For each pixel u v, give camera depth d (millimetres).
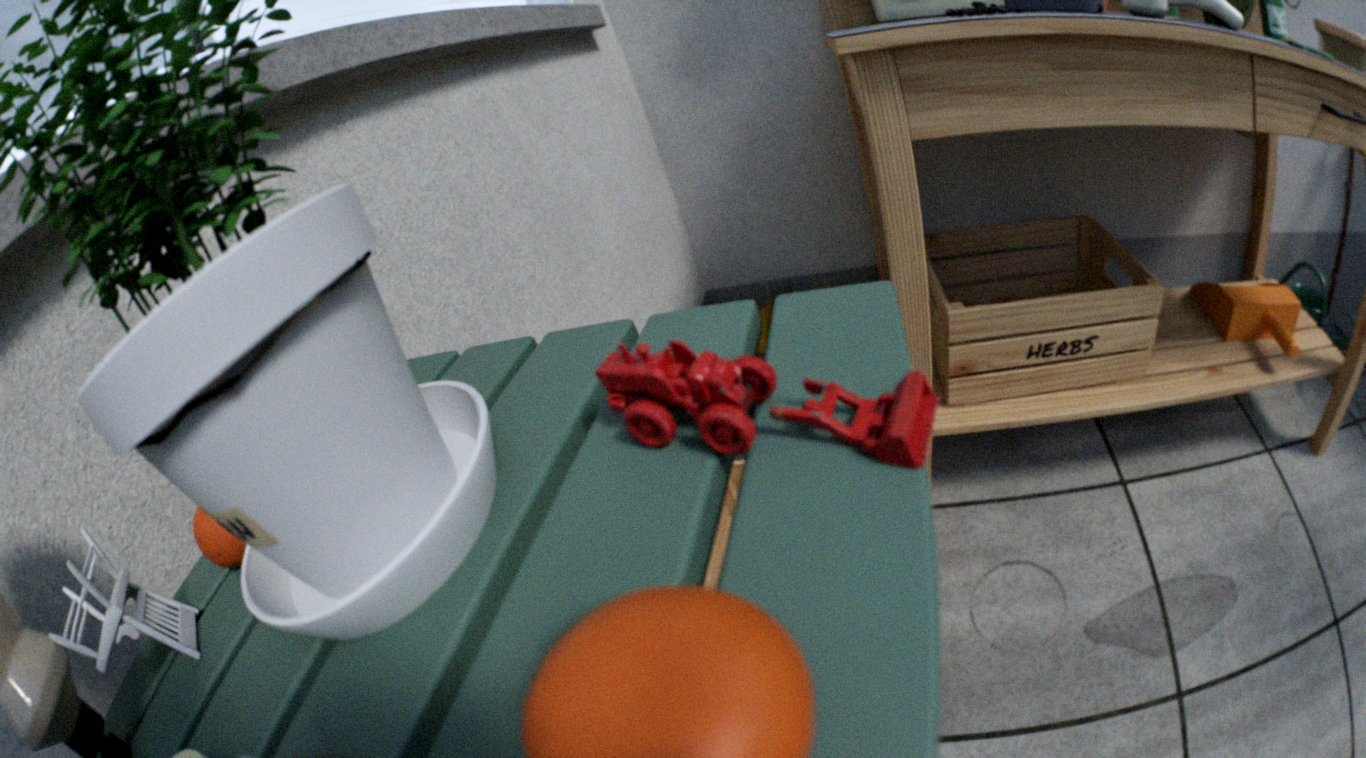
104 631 106
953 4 529
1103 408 633
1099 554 640
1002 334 670
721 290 1229
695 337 224
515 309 580
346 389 128
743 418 148
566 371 238
